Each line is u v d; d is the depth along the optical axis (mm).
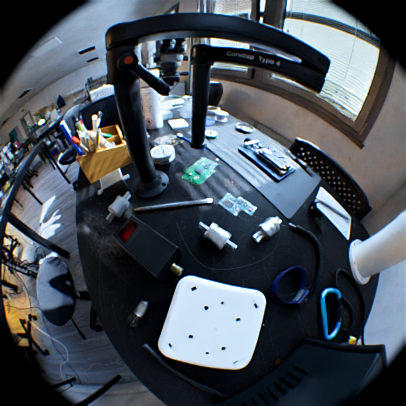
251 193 278
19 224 257
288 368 73
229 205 255
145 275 172
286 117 760
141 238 162
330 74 306
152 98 323
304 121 665
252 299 136
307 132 692
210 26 50
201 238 215
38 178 1212
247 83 809
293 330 130
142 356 98
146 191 247
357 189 281
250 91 852
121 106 119
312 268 191
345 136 473
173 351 93
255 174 312
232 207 252
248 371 94
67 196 1071
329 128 541
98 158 235
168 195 258
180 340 102
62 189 1121
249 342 103
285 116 761
